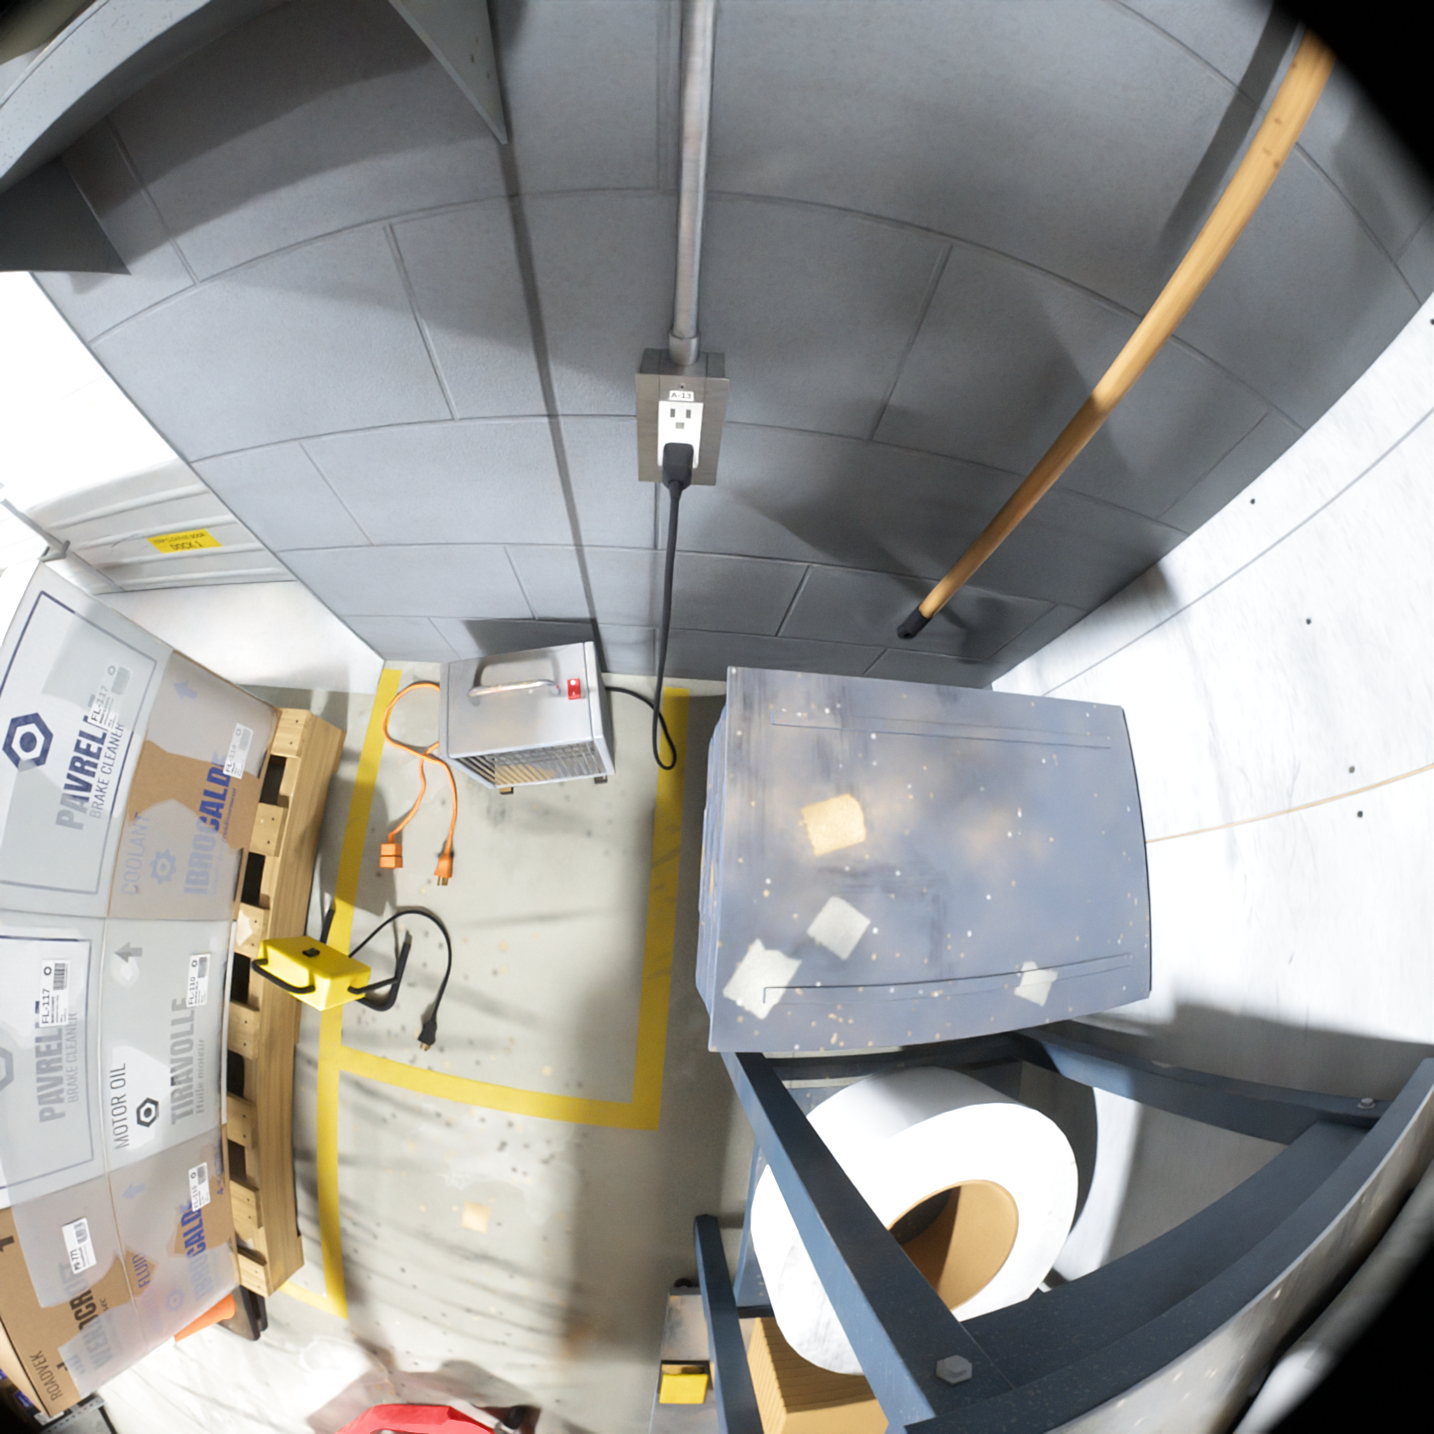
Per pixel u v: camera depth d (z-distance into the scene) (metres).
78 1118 0.276
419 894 0.834
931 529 0.500
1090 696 0.585
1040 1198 0.320
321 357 0.333
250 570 1.018
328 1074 0.705
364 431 0.423
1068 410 0.313
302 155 0.168
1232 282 0.141
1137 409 0.282
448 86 0.148
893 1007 0.397
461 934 0.811
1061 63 0.080
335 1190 0.616
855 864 0.446
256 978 0.657
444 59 0.105
